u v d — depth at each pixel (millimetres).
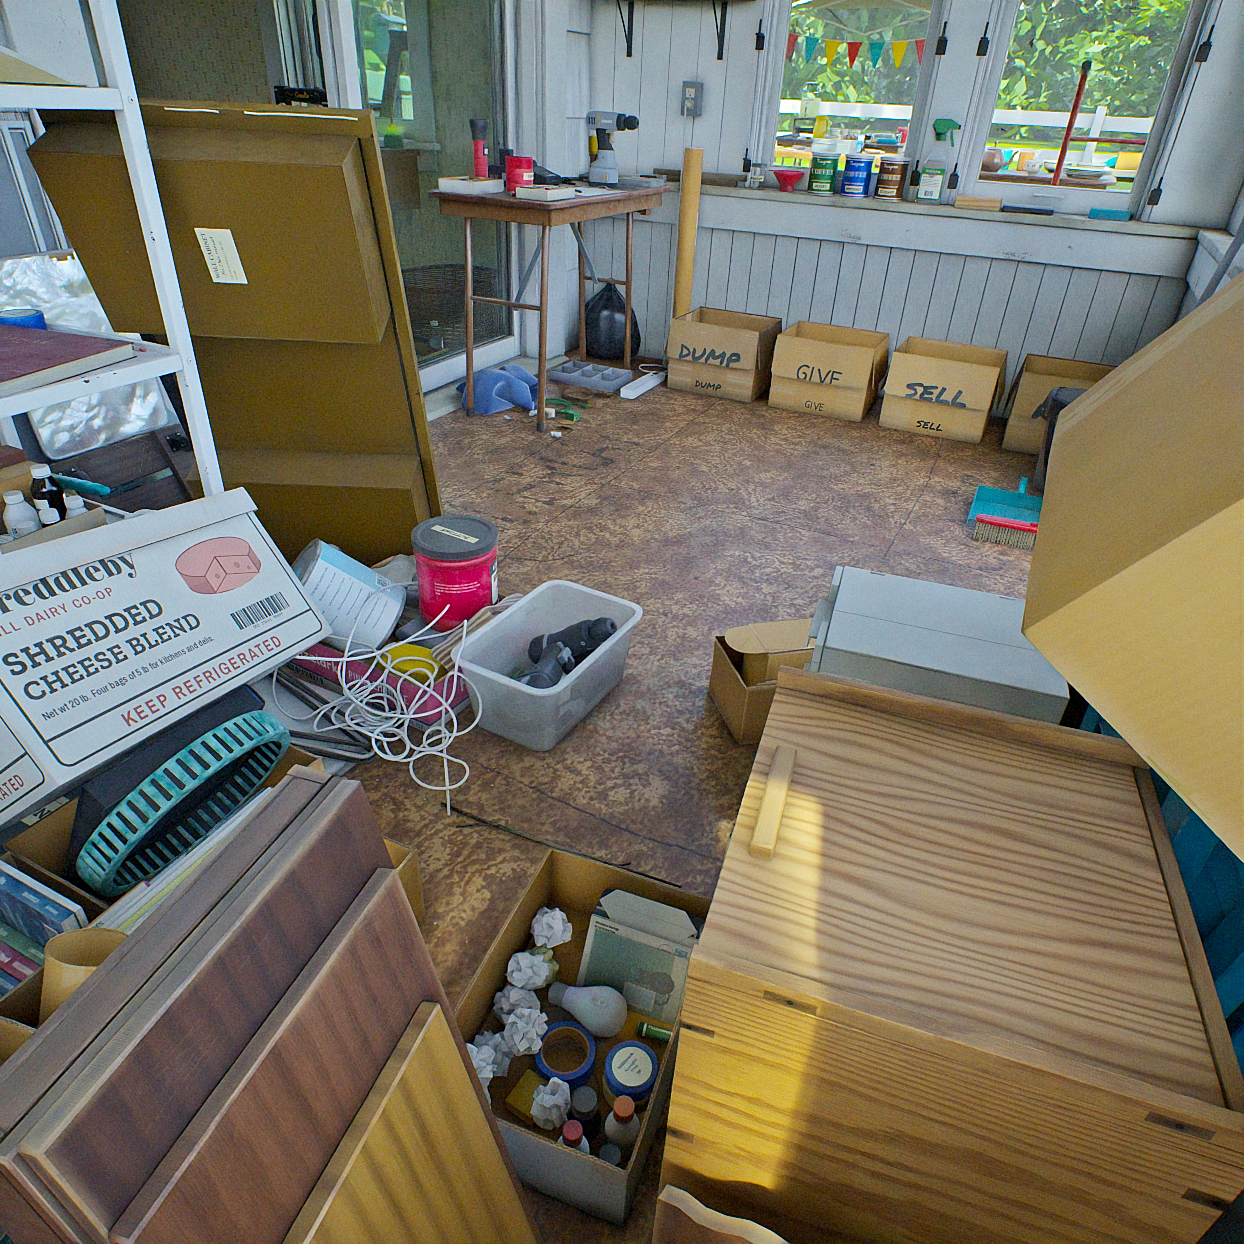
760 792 692
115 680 968
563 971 1106
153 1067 414
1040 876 628
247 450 1785
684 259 3388
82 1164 380
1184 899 613
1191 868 664
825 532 2300
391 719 1451
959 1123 526
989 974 554
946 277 3119
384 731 1462
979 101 2906
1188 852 658
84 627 965
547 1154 837
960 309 3147
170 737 1068
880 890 610
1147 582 401
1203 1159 474
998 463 2820
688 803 1387
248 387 1668
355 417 1722
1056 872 632
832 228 3196
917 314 3219
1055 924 591
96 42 4314
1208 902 766
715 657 1593
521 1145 846
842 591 1223
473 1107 641
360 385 1660
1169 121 2713
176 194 1270
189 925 472
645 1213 873
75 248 1339
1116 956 570
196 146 1254
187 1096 433
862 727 770
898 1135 552
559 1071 992
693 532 2264
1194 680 412
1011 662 1082
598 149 2909
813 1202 623
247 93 4080
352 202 1288
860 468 2724
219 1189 433
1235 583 384
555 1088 927
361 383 1657
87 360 1266
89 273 1372
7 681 877
